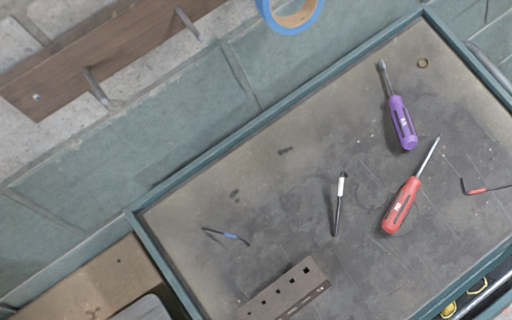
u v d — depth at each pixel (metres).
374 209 0.895
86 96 0.745
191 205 0.900
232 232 0.887
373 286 0.862
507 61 1.544
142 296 0.983
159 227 0.891
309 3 0.782
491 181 0.906
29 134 0.733
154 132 0.877
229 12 0.794
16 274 0.920
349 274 0.867
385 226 0.860
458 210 0.894
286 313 0.822
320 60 1.008
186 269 0.872
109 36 0.673
